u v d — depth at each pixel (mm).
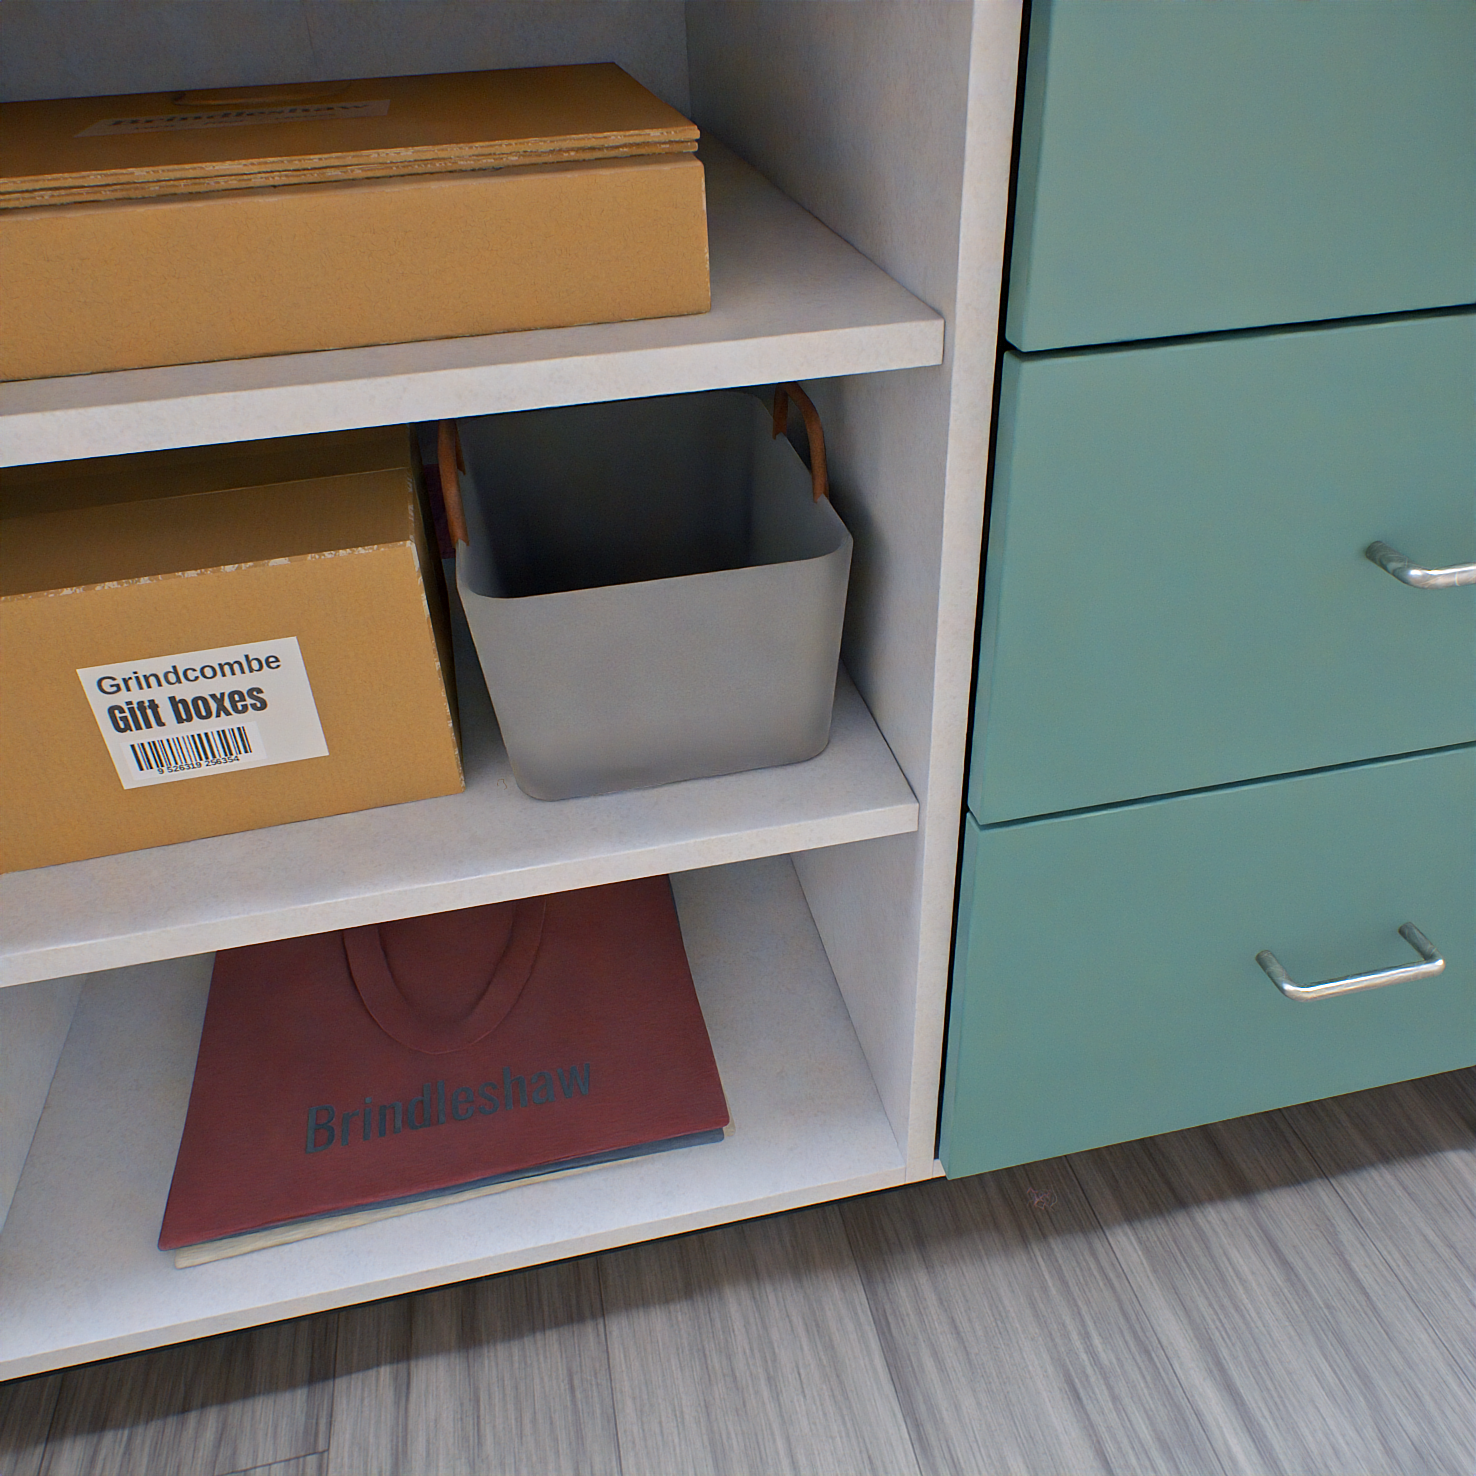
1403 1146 913
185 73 912
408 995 897
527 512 804
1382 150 466
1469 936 752
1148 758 613
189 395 452
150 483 646
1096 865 647
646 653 597
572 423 783
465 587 576
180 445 460
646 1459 751
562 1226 764
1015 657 561
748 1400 778
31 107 649
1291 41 437
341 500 618
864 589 683
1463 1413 754
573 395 481
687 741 637
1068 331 479
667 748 637
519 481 793
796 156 690
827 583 597
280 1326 831
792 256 593
